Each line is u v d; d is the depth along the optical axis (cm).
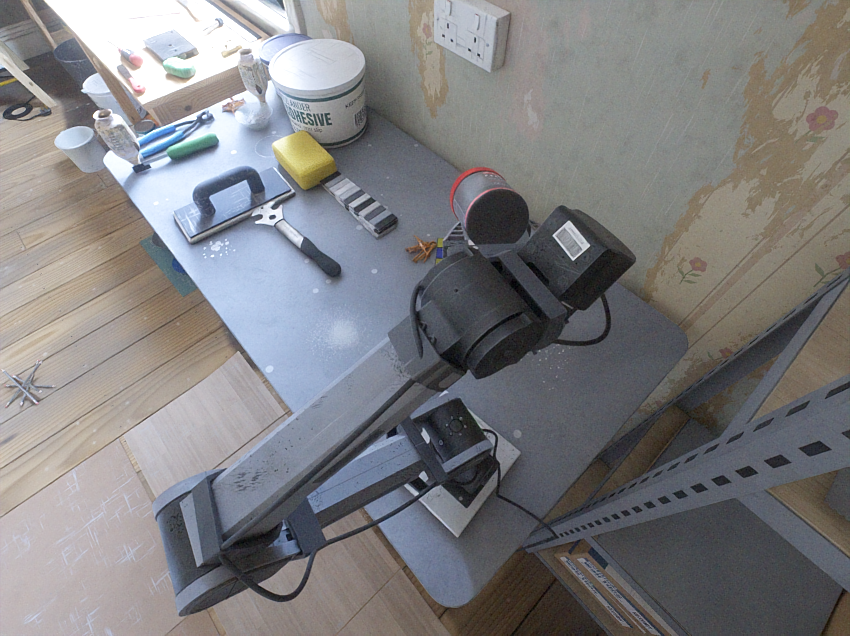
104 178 212.9
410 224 90.8
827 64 45.6
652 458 84.1
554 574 116.5
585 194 80.1
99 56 127.5
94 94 219.6
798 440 31.0
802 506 36.2
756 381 75.5
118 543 127.2
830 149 49.5
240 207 91.3
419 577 56.9
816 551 36.5
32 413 148.9
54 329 166.8
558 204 86.7
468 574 57.1
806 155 51.5
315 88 90.5
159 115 122.0
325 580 121.9
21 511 132.0
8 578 122.7
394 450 46.8
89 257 186.0
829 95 46.9
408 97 103.6
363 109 102.9
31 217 198.9
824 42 44.8
